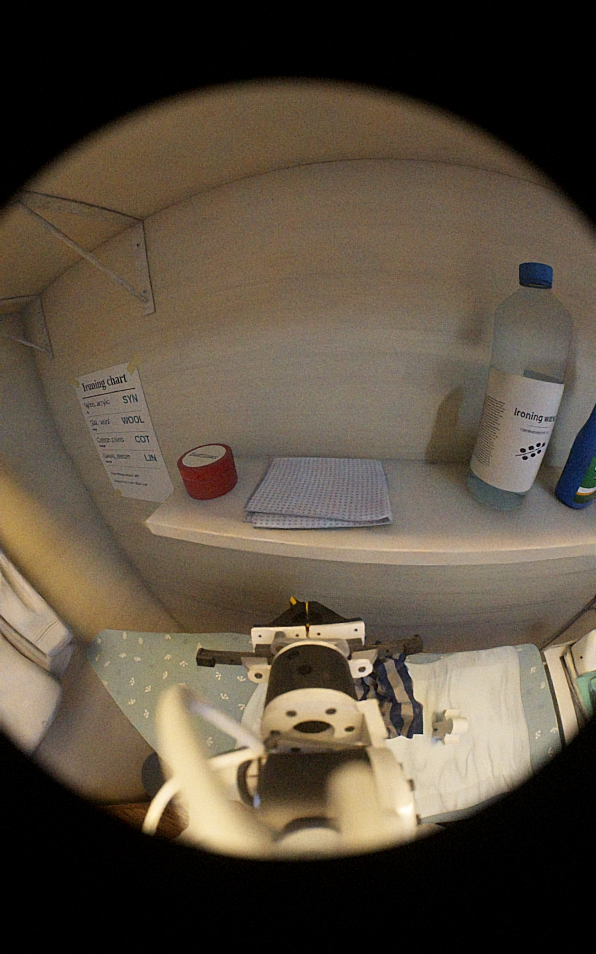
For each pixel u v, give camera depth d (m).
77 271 0.273
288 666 0.123
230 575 0.600
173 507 0.291
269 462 0.339
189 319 0.298
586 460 0.169
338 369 0.297
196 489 0.289
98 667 0.436
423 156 0.127
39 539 0.433
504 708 0.280
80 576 0.542
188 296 0.281
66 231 0.169
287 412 0.343
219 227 0.226
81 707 0.417
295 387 0.322
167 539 0.586
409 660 0.444
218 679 0.450
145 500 0.524
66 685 0.401
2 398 0.332
